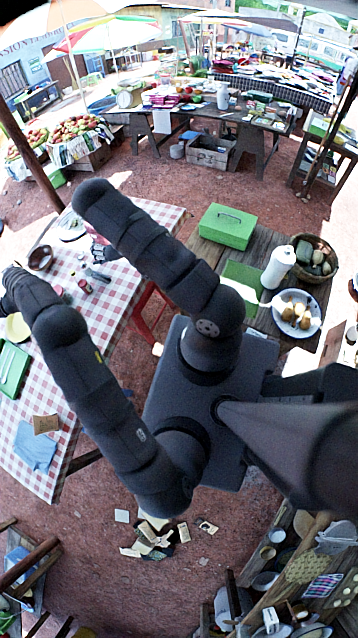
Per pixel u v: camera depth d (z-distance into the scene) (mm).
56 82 2221
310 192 2031
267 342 658
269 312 950
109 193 356
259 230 1033
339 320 1739
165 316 1708
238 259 996
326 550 709
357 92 656
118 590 1249
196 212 1914
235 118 1357
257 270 987
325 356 1604
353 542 678
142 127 1665
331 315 1746
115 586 1259
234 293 449
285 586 704
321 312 934
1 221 1861
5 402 848
